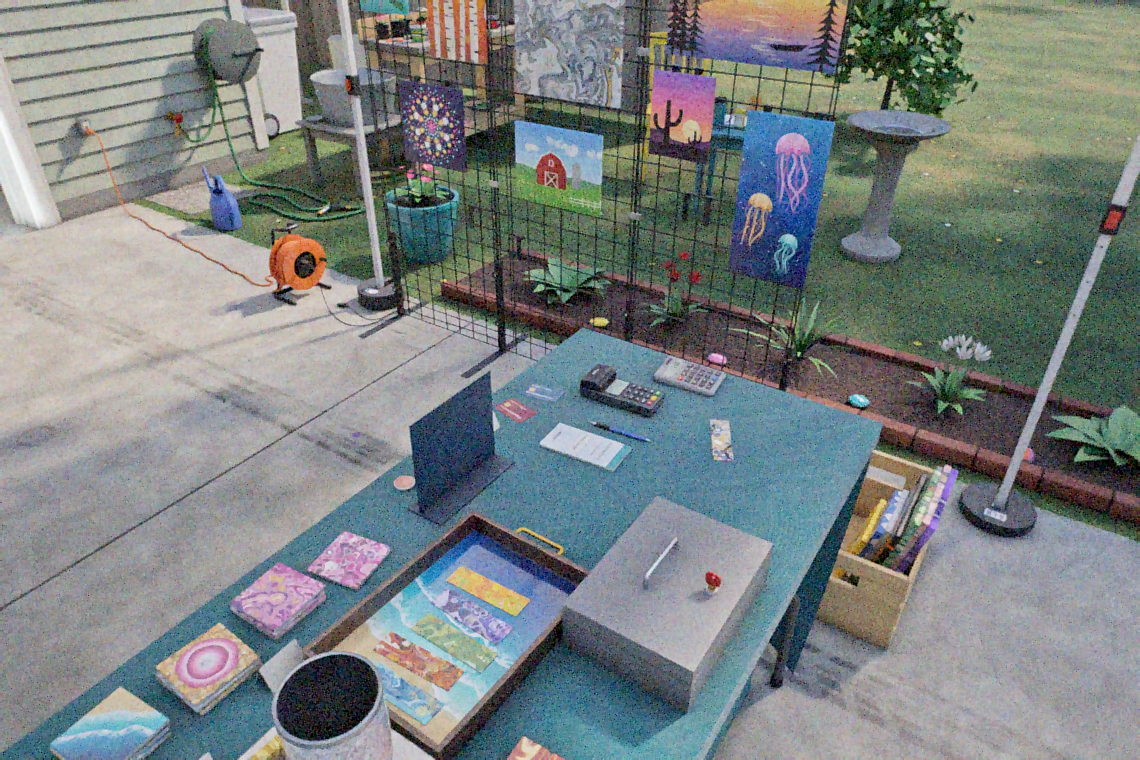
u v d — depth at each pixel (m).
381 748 0.650
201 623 1.212
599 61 2.480
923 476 2.215
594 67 2.499
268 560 1.326
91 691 1.109
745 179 2.386
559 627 1.172
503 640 1.178
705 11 2.228
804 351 3.243
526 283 3.906
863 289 3.957
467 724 1.026
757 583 1.229
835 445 1.612
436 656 1.150
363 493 1.474
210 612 1.231
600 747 1.043
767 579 1.298
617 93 2.495
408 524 1.403
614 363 1.883
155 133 4.965
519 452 1.584
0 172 4.458
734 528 1.271
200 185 5.230
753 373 3.198
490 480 1.503
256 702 1.096
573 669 1.146
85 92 4.561
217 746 1.040
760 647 1.205
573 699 1.104
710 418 1.691
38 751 1.032
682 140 2.443
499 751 1.037
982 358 2.841
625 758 1.030
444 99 2.897
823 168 2.242
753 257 2.487
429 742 0.998
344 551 1.334
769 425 1.670
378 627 1.197
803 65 2.146
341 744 0.607
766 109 2.275
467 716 1.030
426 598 1.246
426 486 1.410
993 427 2.889
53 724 1.065
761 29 2.165
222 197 4.487
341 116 4.909
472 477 1.510
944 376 3.056
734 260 2.529
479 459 1.533
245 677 1.124
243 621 1.216
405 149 3.119
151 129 4.940
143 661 1.152
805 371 3.214
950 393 3.005
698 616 1.117
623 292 3.828
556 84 2.603
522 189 2.882
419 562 1.276
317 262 3.815
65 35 4.384
